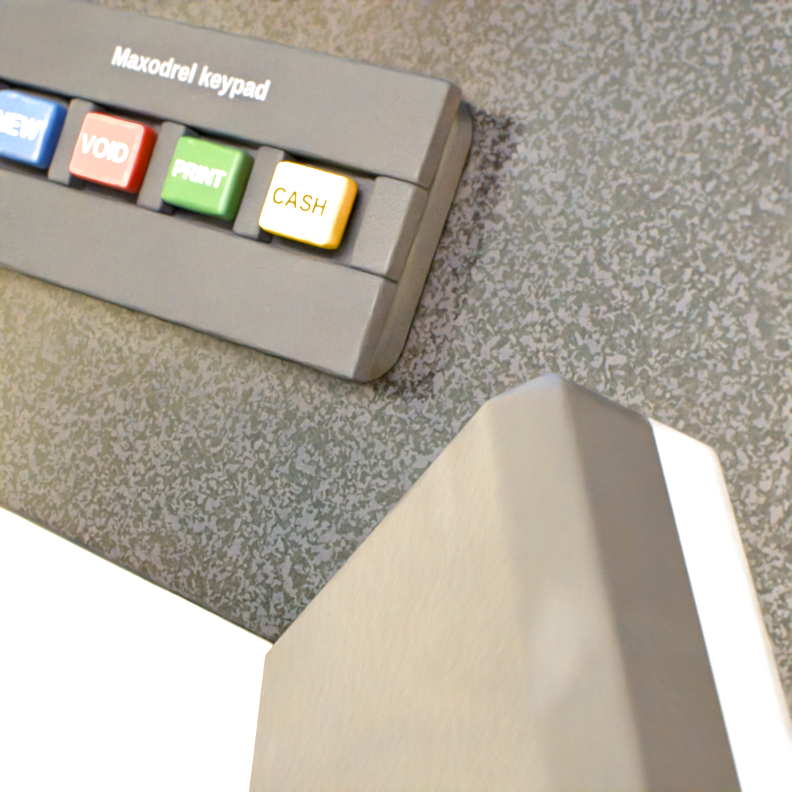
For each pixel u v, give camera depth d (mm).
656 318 558
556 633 73
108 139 638
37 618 1347
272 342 599
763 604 531
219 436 630
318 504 608
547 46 588
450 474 83
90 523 653
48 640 1361
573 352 570
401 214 582
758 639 77
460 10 605
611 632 72
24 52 668
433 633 79
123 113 653
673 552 78
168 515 637
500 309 584
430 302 597
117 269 634
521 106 590
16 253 658
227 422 630
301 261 598
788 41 549
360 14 624
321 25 631
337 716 84
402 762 78
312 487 610
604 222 570
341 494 604
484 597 77
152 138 635
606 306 566
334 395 610
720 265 550
